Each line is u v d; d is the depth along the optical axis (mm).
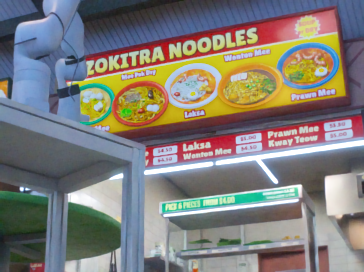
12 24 5786
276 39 5154
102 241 2393
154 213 7568
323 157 7446
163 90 5403
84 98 5653
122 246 1574
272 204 5208
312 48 5034
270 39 5172
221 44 5312
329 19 5036
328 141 5028
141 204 1610
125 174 1638
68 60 2186
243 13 5672
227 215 5480
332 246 8243
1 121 1404
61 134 1504
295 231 8486
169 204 5441
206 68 5311
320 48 5011
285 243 5295
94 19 5568
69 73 2175
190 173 7904
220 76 5253
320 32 5039
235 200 5246
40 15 5699
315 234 5460
